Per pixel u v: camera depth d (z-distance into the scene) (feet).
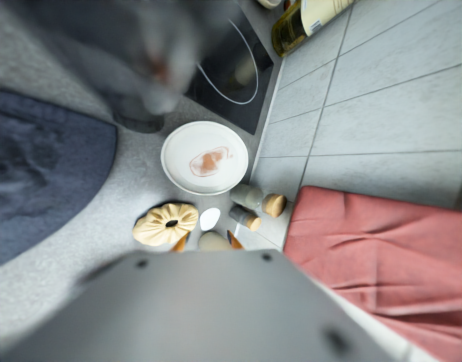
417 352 0.378
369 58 0.609
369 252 0.390
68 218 0.398
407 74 0.501
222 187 0.849
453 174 0.386
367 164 0.543
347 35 0.709
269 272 0.200
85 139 0.383
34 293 0.409
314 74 0.825
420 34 0.494
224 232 1.025
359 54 0.645
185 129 0.589
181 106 0.594
